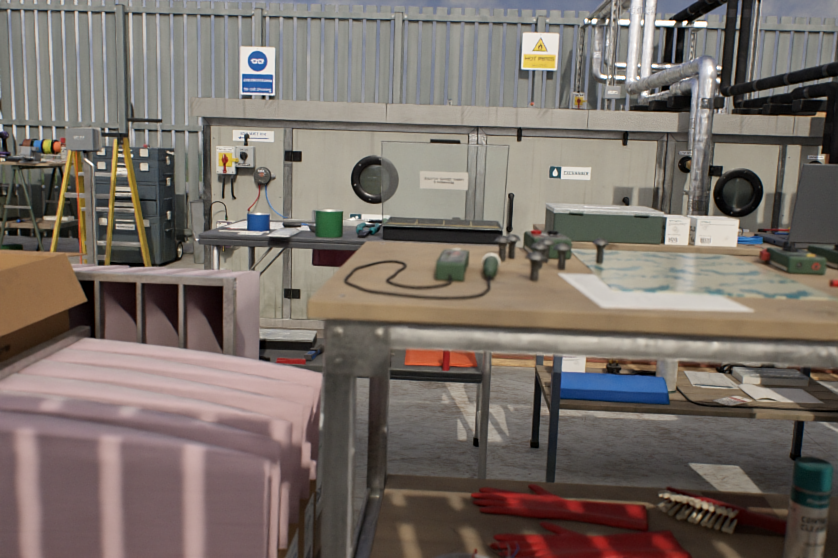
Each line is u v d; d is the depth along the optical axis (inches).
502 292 46.88
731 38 203.46
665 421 125.91
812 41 269.79
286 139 156.68
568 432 119.49
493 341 43.23
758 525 63.39
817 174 86.41
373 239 91.86
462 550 58.90
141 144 286.22
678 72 156.71
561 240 61.76
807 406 96.18
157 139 285.66
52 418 48.38
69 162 220.97
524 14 272.84
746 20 202.62
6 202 251.76
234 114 154.43
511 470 104.60
